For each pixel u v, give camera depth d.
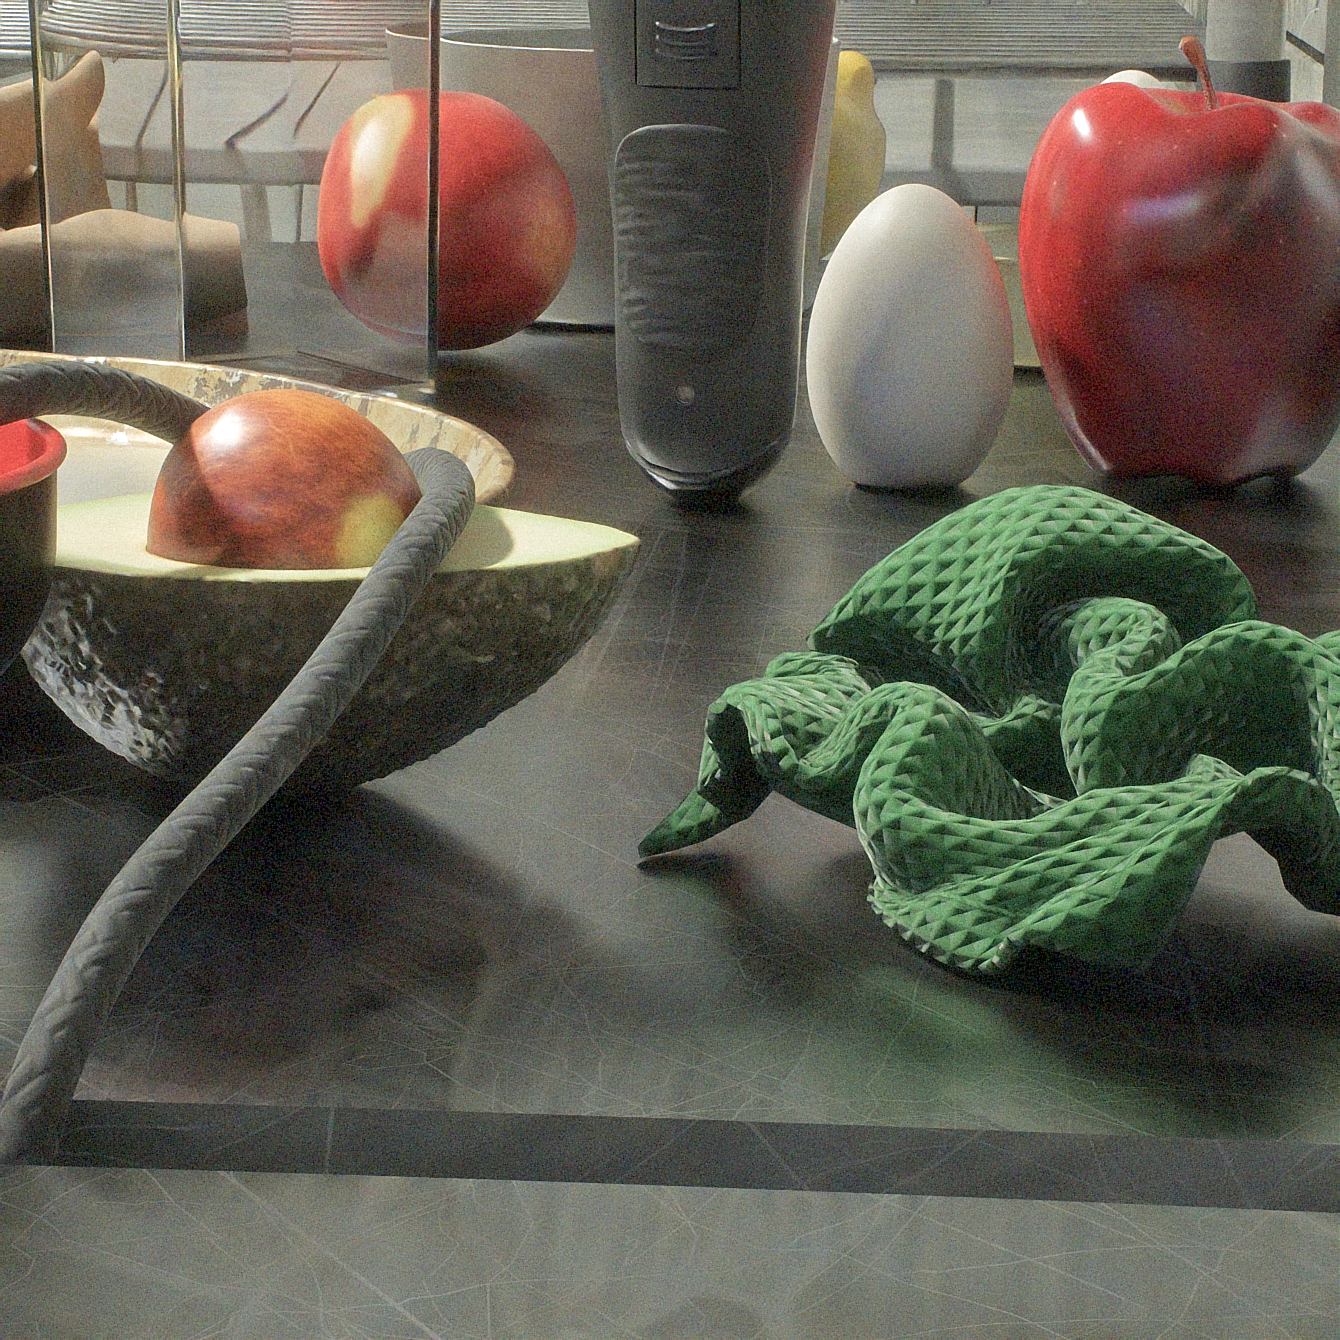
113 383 0.504
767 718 0.476
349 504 0.509
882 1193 0.398
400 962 0.451
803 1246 0.363
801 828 0.513
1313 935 0.466
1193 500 0.763
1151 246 0.750
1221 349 0.753
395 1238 0.364
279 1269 0.356
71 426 0.811
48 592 0.475
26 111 0.988
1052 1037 0.426
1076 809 0.454
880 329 0.753
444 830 0.510
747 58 0.722
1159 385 0.760
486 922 0.468
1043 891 0.445
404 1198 0.375
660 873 0.490
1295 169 0.748
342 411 0.517
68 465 0.776
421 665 0.502
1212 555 0.518
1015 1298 0.351
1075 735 0.475
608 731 0.566
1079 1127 0.397
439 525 0.496
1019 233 0.781
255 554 0.507
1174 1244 0.365
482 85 1.004
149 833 0.508
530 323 0.961
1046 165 0.767
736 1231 0.367
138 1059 0.416
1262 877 0.491
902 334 0.752
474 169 0.926
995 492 0.771
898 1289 0.353
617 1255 0.360
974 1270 0.357
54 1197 0.375
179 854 0.422
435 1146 0.401
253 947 0.457
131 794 0.528
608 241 0.998
